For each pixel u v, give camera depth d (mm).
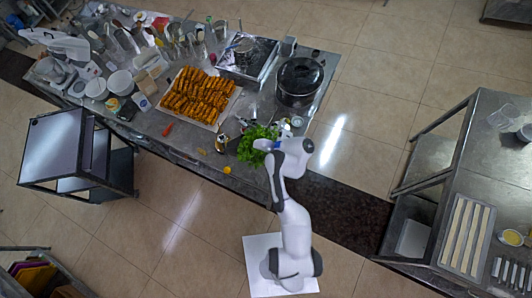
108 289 2490
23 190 3171
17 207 3092
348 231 2240
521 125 1509
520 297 1227
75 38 2090
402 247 1899
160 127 2057
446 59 2650
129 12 2658
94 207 2867
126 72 2226
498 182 1425
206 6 3742
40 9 4181
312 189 2440
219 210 2553
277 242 1543
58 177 1840
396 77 2692
